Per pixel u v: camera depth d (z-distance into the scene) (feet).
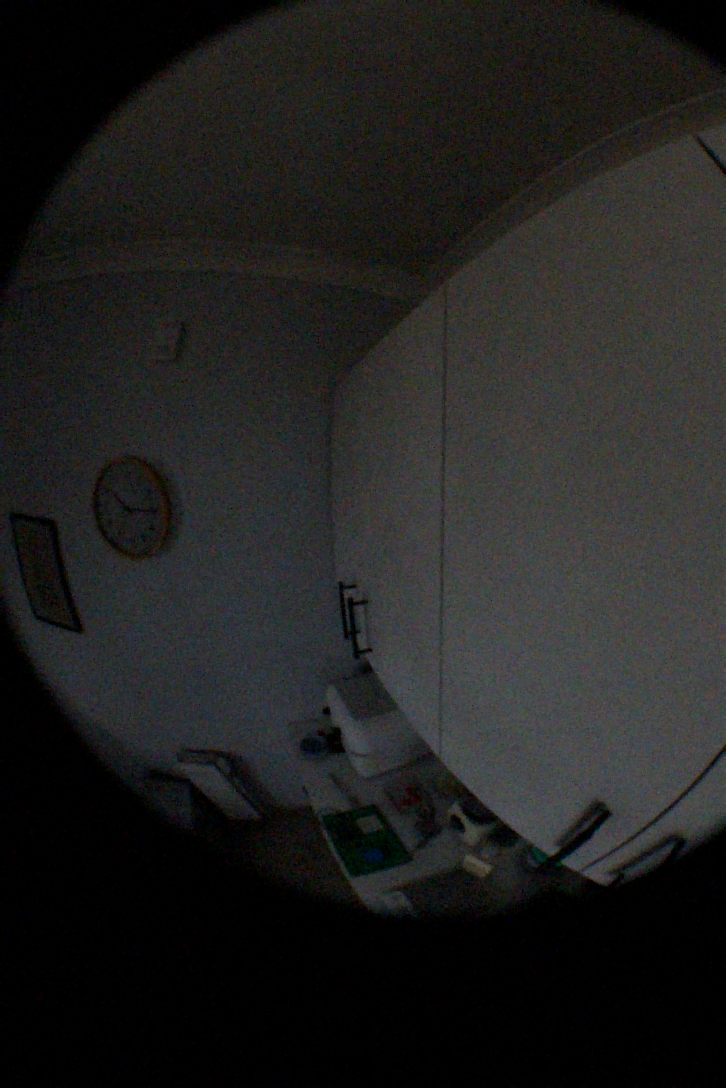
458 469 0.897
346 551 2.155
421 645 1.069
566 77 0.565
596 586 0.477
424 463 1.083
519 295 0.686
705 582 0.297
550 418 0.609
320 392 2.733
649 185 0.328
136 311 1.543
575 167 1.290
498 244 0.750
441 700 0.916
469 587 0.820
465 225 2.193
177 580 1.783
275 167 1.226
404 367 1.280
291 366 2.567
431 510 1.028
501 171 1.504
